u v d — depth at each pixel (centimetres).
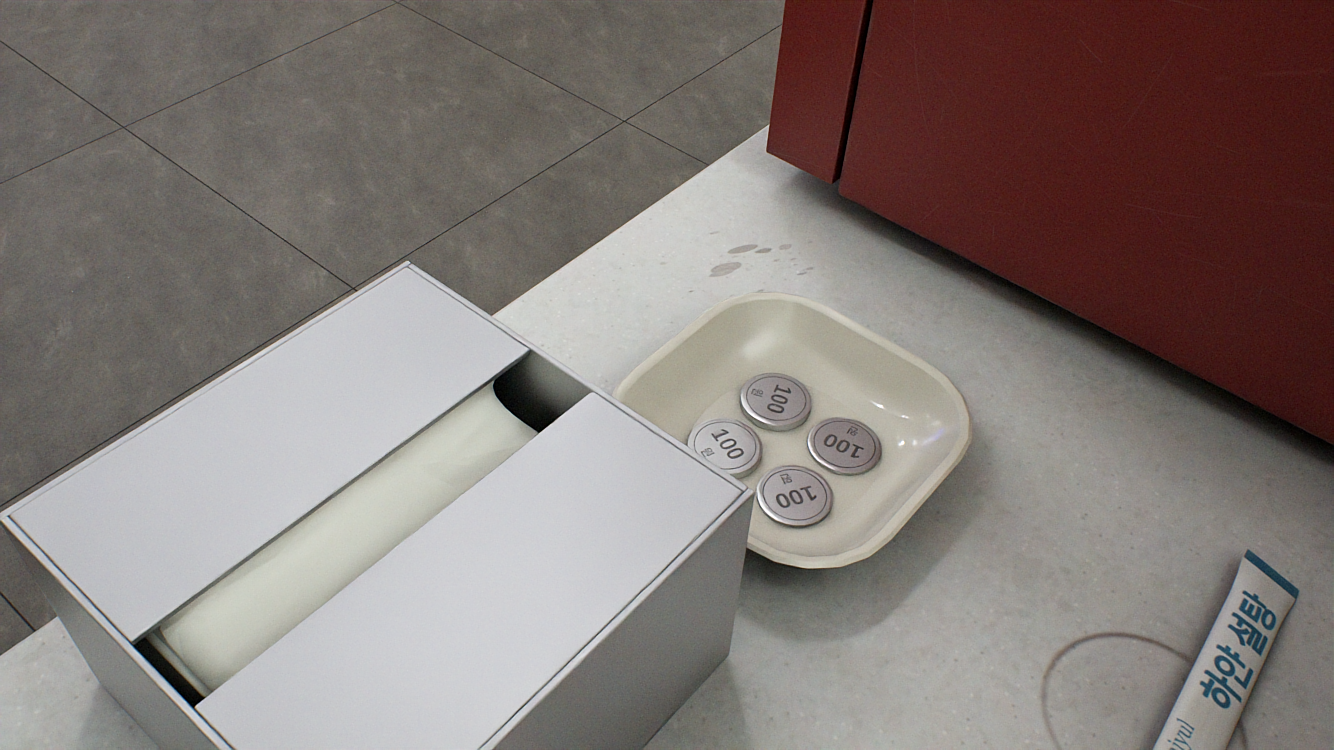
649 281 43.5
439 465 29.6
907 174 42.7
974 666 32.6
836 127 43.7
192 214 178.2
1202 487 37.5
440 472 29.5
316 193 183.2
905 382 38.2
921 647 32.9
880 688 31.9
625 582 25.2
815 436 37.6
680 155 194.5
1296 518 36.8
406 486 29.1
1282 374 37.0
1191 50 33.4
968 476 37.4
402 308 31.0
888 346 38.4
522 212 182.0
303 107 199.8
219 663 25.6
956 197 41.8
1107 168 37.2
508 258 174.1
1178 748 30.2
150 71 205.7
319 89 203.9
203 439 27.5
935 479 34.4
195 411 28.1
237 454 27.2
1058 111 37.2
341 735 22.4
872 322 42.4
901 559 35.0
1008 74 37.7
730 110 204.7
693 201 47.0
